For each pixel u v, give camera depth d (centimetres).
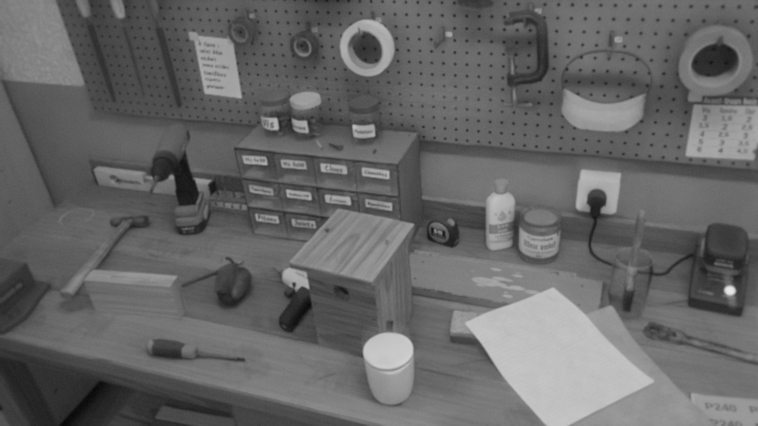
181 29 158.9
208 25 155.7
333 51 148.2
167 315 141.4
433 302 139.2
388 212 154.0
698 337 125.0
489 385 119.3
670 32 122.5
